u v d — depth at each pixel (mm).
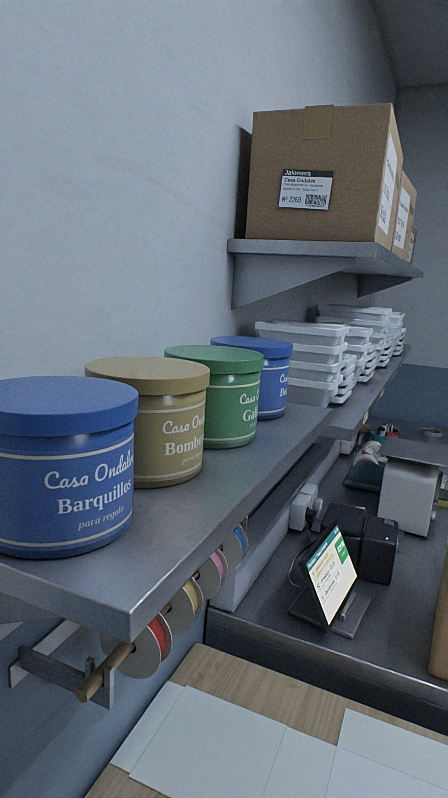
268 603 1161
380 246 878
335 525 1221
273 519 1323
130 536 407
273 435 693
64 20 511
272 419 772
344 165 859
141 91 643
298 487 1539
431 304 2658
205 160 825
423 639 1072
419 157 2544
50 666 570
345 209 874
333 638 1059
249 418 636
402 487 1507
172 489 501
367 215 863
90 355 630
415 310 2696
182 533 417
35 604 352
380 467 1819
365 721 919
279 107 1093
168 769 809
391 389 2830
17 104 474
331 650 1025
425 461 1454
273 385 753
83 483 361
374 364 1493
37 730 647
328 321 1498
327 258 917
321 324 1038
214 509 463
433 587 1261
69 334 589
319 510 1558
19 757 622
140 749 840
